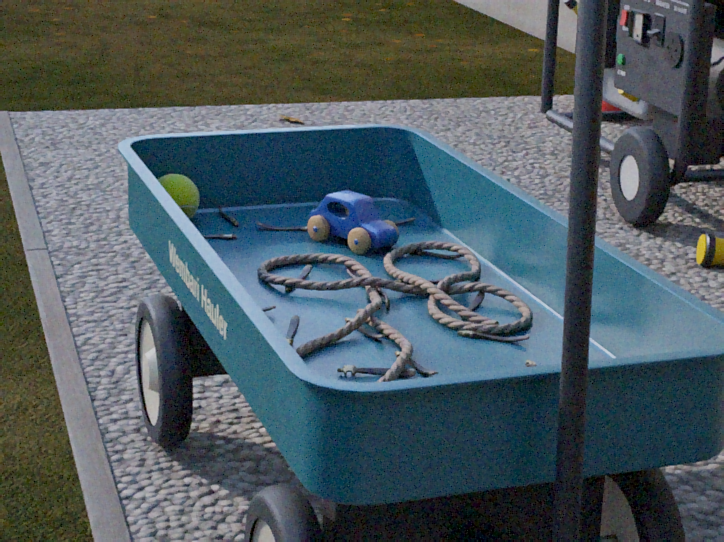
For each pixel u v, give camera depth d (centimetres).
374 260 186.2
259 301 170.7
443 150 197.4
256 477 187.7
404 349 152.7
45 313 240.4
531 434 127.1
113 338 231.9
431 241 188.5
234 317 145.5
